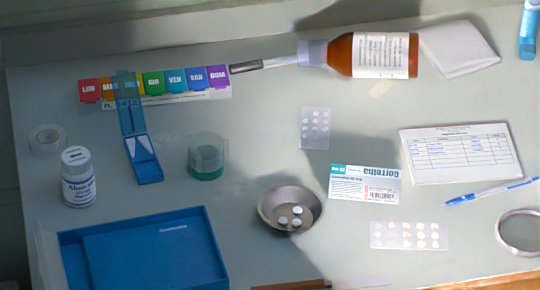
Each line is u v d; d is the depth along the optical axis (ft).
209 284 5.611
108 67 6.696
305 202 6.047
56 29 6.590
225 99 6.545
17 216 7.431
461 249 5.887
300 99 6.555
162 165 6.218
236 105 6.516
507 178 6.194
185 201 6.060
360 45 6.530
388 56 6.510
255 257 5.833
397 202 6.054
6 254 7.601
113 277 5.682
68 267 5.760
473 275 5.783
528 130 6.429
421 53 6.815
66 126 6.391
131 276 5.688
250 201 6.067
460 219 6.013
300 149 6.309
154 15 6.673
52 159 6.231
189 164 6.156
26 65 6.695
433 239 5.922
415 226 5.975
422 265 5.818
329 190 6.051
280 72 6.693
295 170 6.211
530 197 6.117
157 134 6.363
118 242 5.821
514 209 6.062
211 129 6.394
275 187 6.037
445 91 6.615
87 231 5.826
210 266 5.735
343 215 6.017
